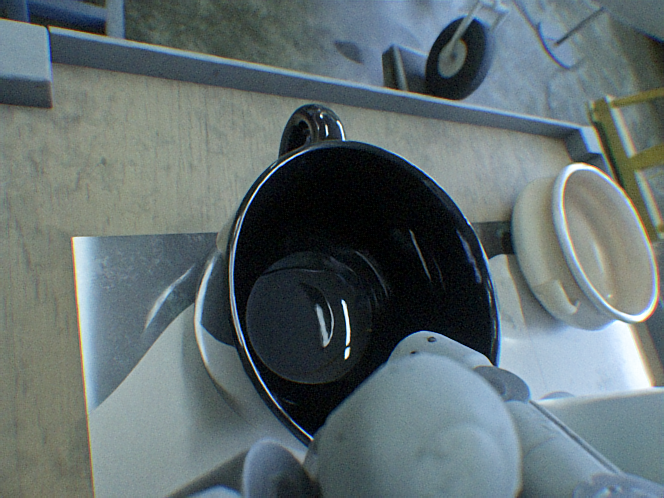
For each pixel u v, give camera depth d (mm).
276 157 250
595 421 199
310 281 221
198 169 222
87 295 177
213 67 228
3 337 160
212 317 132
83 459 161
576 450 74
